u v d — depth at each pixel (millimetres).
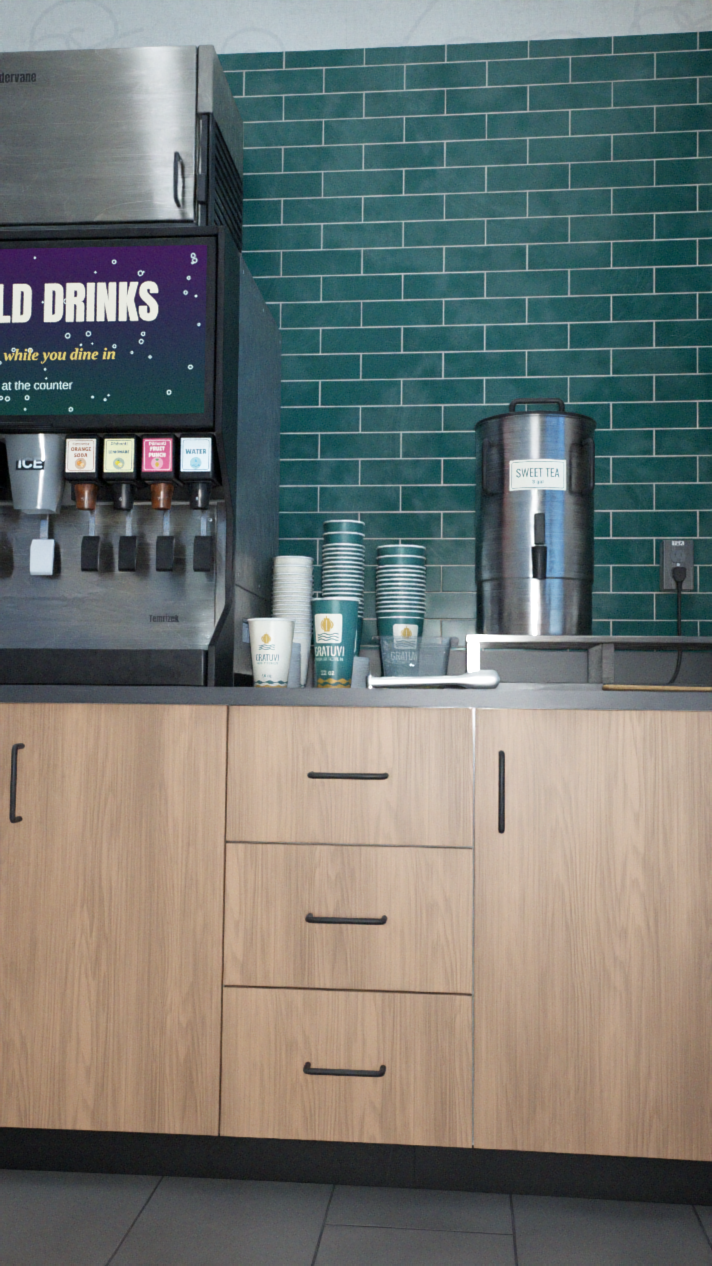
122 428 2192
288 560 2495
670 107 2824
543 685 2142
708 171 2805
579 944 1967
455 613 2797
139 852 2048
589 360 2804
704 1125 1930
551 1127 1953
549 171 2842
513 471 2330
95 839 2057
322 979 2004
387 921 2000
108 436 2206
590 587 2373
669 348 2788
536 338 2820
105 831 2056
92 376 2191
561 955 1969
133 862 2048
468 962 1982
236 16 2942
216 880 2032
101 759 2065
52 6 2991
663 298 2797
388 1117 1979
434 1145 1969
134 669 2100
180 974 2028
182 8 2957
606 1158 2019
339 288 2874
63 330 2202
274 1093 2000
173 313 2183
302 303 2881
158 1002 2029
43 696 2062
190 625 2289
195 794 2045
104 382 2188
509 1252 1820
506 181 2851
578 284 2818
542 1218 1939
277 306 2887
